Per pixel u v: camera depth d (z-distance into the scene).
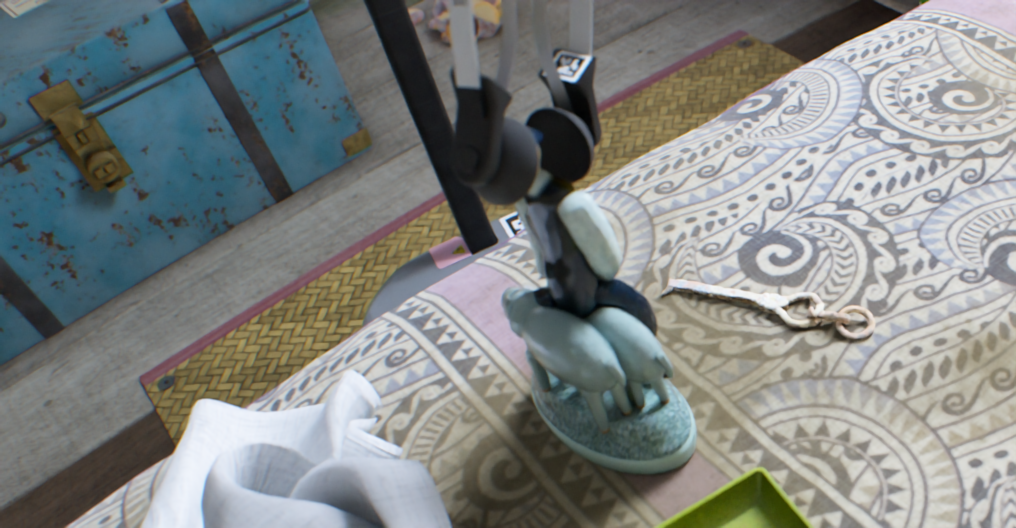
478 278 0.665
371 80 1.801
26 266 1.311
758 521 0.528
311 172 1.590
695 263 0.660
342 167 1.627
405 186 1.583
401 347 0.621
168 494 0.492
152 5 1.268
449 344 0.622
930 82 0.793
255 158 1.498
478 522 0.540
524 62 1.809
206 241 1.511
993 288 0.643
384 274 1.445
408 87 1.028
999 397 0.590
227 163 1.468
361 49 1.879
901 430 0.577
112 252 1.400
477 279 0.665
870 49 0.826
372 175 1.608
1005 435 0.573
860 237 0.675
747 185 0.713
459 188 1.153
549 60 0.437
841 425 0.579
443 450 0.569
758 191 0.709
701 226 0.684
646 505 0.545
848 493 0.547
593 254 0.470
